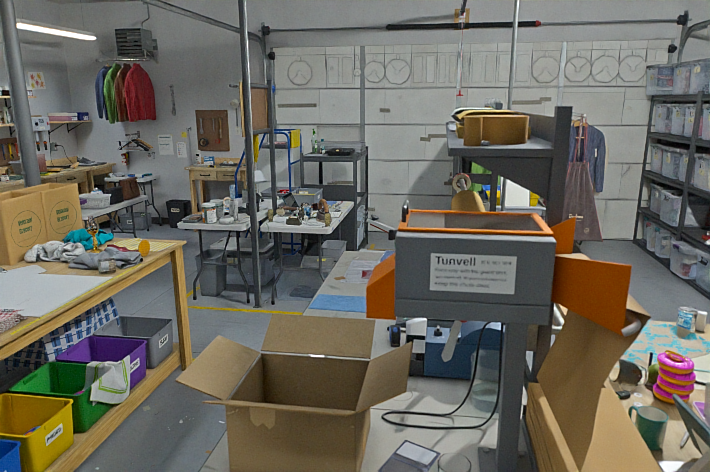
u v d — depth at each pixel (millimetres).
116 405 2865
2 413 2572
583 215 5179
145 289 5095
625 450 1124
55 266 2900
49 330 2323
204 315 4471
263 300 4802
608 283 941
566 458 1100
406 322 1914
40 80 6960
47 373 2867
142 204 7778
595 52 6291
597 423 1219
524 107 6564
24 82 3299
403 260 1036
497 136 1388
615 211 6699
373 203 7175
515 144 1393
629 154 6507
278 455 1203
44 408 2547
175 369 3573
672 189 5939
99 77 6801
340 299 2338
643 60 6214
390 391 1150
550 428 1201
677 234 5421
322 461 1188
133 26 7143
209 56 7081
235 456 1222
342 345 1415
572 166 5115
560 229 1250
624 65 6255
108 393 2767
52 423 2379
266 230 4411
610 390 1357
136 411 3091
